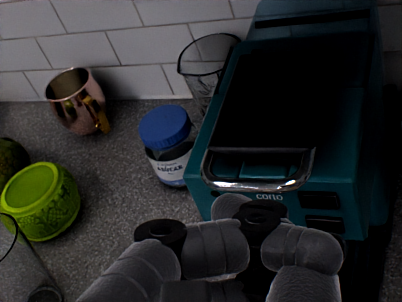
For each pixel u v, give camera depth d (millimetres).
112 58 980
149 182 865
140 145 933
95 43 969
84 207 878
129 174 894
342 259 230
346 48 543
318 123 456
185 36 883
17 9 981
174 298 159
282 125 465
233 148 468
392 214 655
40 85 1113
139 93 1020
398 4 714
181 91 975
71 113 944
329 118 487
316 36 573
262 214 251
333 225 472
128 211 838
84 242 826
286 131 459
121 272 214
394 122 695
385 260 640
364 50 535
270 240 237
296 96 483
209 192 506
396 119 717
